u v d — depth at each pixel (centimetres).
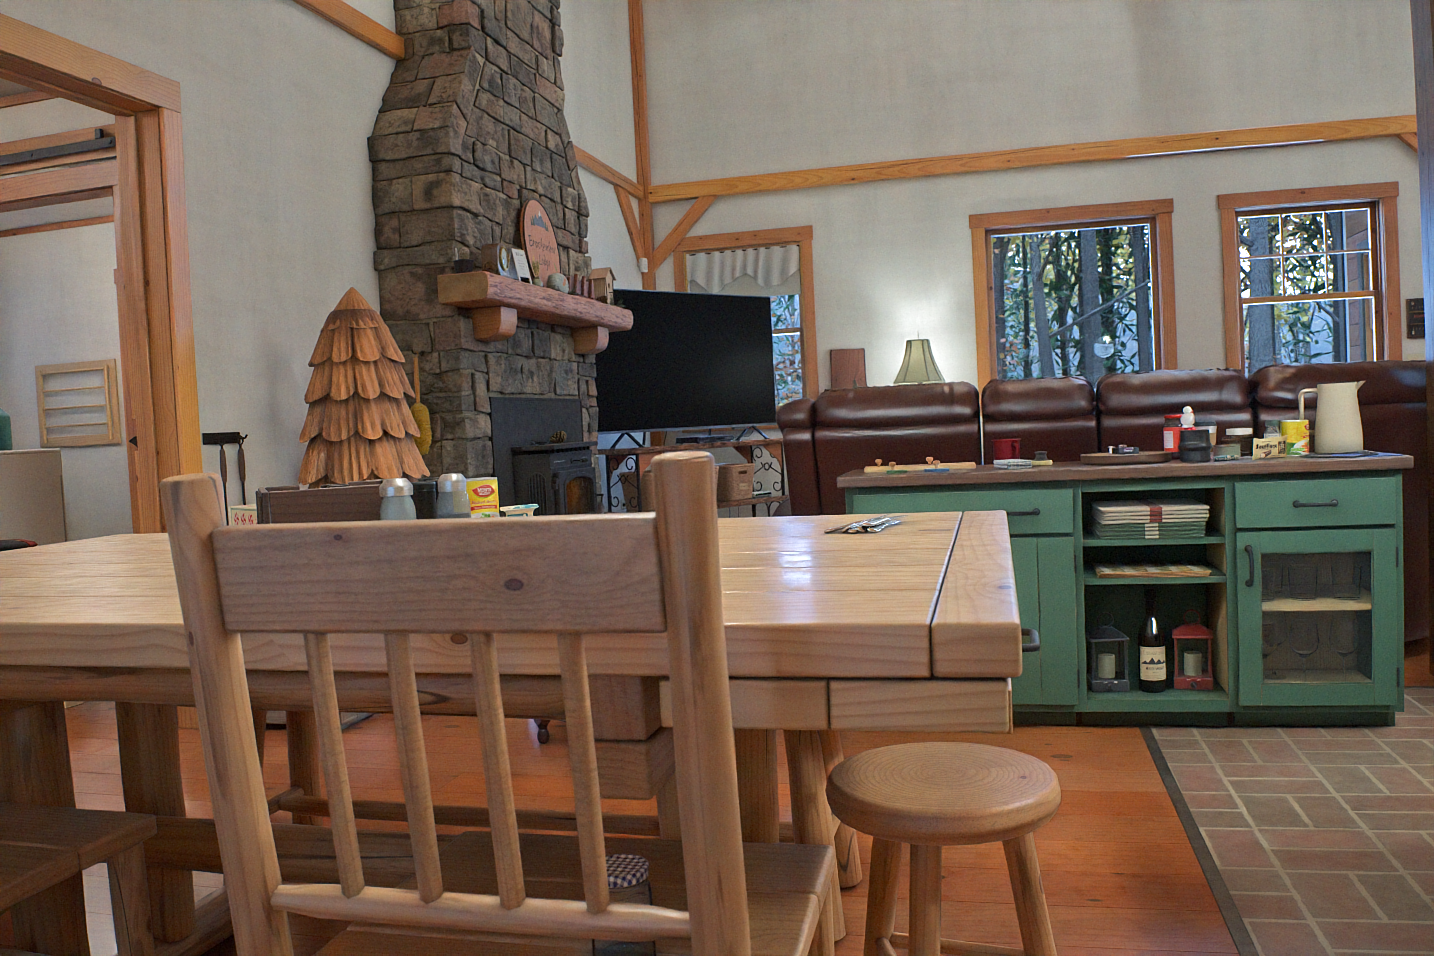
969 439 369.1
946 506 320.0
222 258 387.8
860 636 95.0
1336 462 292.4
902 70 814.1
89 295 724.0
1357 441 310.3
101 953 202.8
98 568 169.4
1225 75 760.0
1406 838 225.1
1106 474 307.3
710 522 76.0
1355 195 742.2
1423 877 206.1
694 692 77.3
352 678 120.8
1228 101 760.6
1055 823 247.7
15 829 140.3
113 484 727.8
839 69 825.4
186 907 192.3
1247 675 302.5
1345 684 296.4
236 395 393.1
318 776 251.6
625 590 78.2
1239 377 349.3
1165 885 211.6
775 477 855.9
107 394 719.7
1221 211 764.5
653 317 745.8
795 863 120.1
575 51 738.1
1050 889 213.4
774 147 840.9
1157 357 791.1
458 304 472.1
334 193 457.3
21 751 163.0
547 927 84.2
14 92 458.9
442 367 481.8
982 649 92.5
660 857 123.7
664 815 139.0
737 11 841.5
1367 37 735.9
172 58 364.6
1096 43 779.8
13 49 299.2
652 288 861.5
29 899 164.2
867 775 150.6
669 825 138.2
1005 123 798.6
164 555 185.6
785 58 834.7
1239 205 761.1
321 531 83.0
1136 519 311.2
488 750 83.1
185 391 364.7
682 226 853.9
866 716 95.7
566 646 80.2
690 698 77.5
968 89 803.4
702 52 850.0
